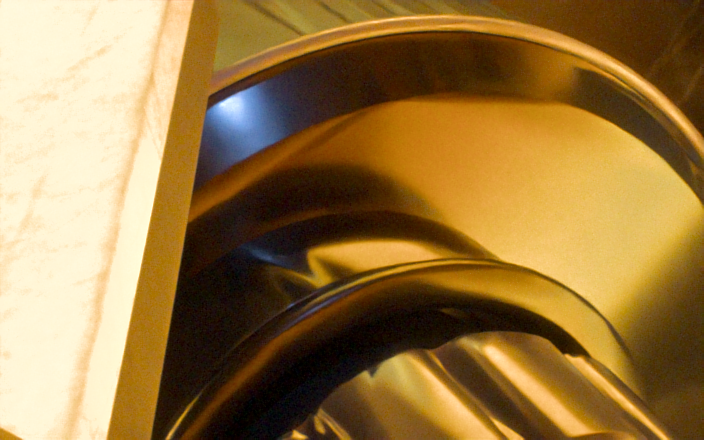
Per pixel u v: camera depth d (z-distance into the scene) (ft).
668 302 0.446
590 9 0.876
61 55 0.335
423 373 0.345
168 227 0.311
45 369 0.255
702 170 0.451
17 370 0.256
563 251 0.425
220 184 0.376
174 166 0.323
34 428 0.244
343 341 0.374
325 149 0.384
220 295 0.372
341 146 0.386
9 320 0.267
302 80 0.386
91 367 0.255
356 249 0.376
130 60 0.326
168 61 0.334
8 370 0.257
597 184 0.422
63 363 0.255
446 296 0.366
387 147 0.391
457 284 0.367
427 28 0.399
